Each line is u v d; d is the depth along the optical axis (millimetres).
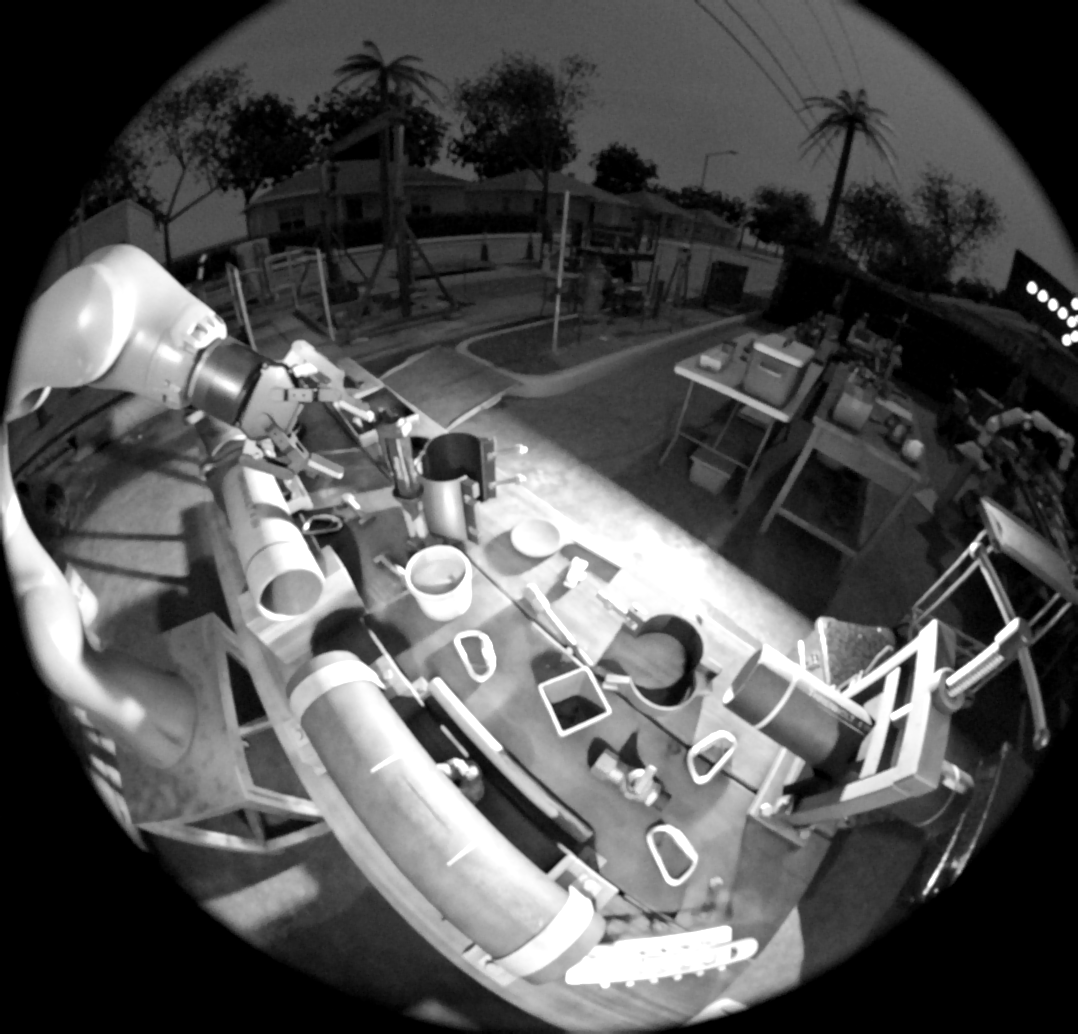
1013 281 2123
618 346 3926
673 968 199
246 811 666
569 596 775
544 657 663
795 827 389
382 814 283
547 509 973
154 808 267
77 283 102
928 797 277
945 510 2428
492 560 830
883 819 619
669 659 674
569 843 413
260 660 560
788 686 450
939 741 238
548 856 395
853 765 352
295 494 851
